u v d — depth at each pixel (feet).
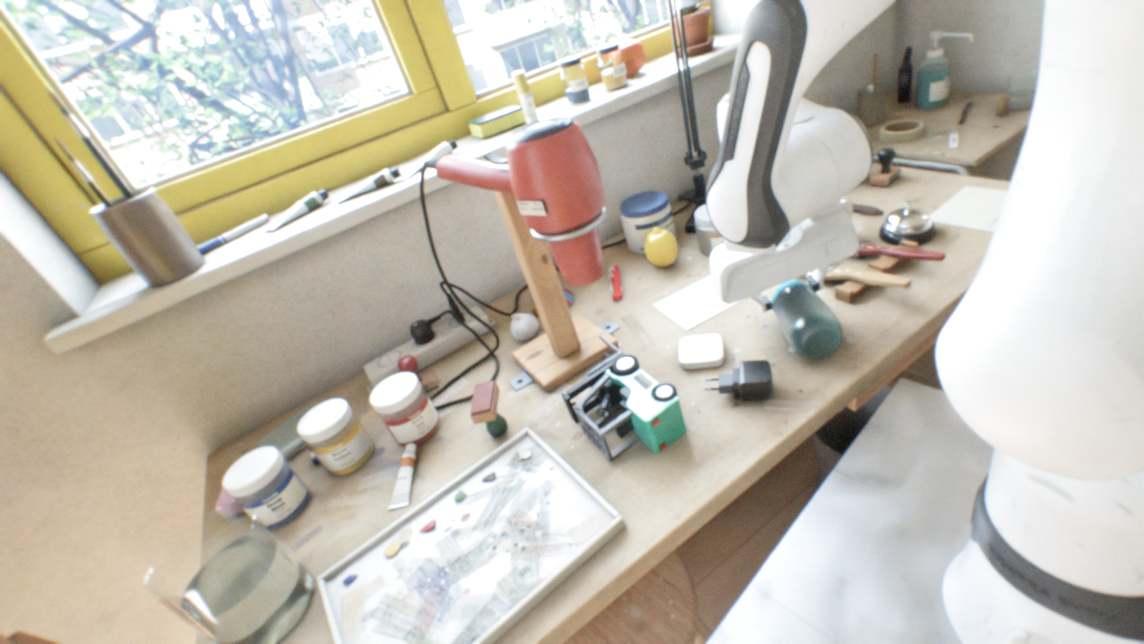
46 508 2.692
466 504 2.166
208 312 2.783
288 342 3.043
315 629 1.903
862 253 2.874
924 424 2.104
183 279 2.575
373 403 2.462
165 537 3.040
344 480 2.509
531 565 1.864
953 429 2.053
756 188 1.654
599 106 3.433
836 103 4.872
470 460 2.405
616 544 1.877
